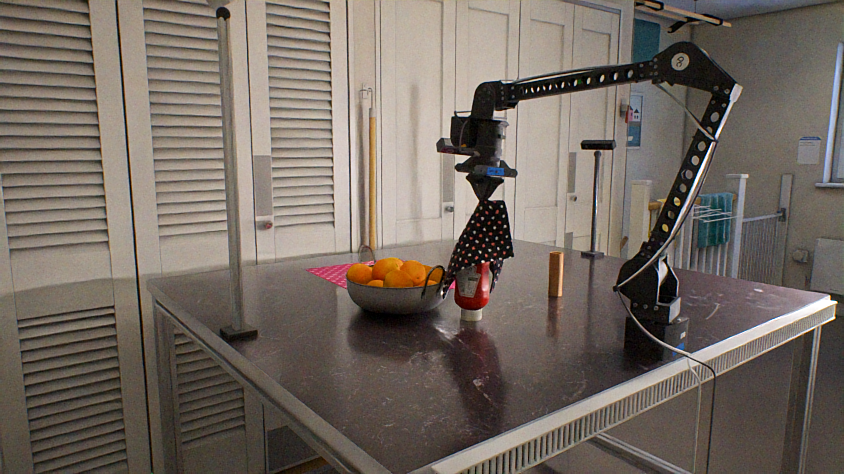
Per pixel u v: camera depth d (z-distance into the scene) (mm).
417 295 1313
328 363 1065
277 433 2272
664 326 1074
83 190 1772
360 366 1052
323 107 2218
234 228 1187
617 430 2655
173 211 1933
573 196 3158
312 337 1208
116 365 1886
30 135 1669
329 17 2189
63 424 1825
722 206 3946
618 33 3255
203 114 1950
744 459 2414
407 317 1348
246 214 2084
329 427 837
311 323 1301
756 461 2399
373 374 1015
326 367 1046
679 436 2602
